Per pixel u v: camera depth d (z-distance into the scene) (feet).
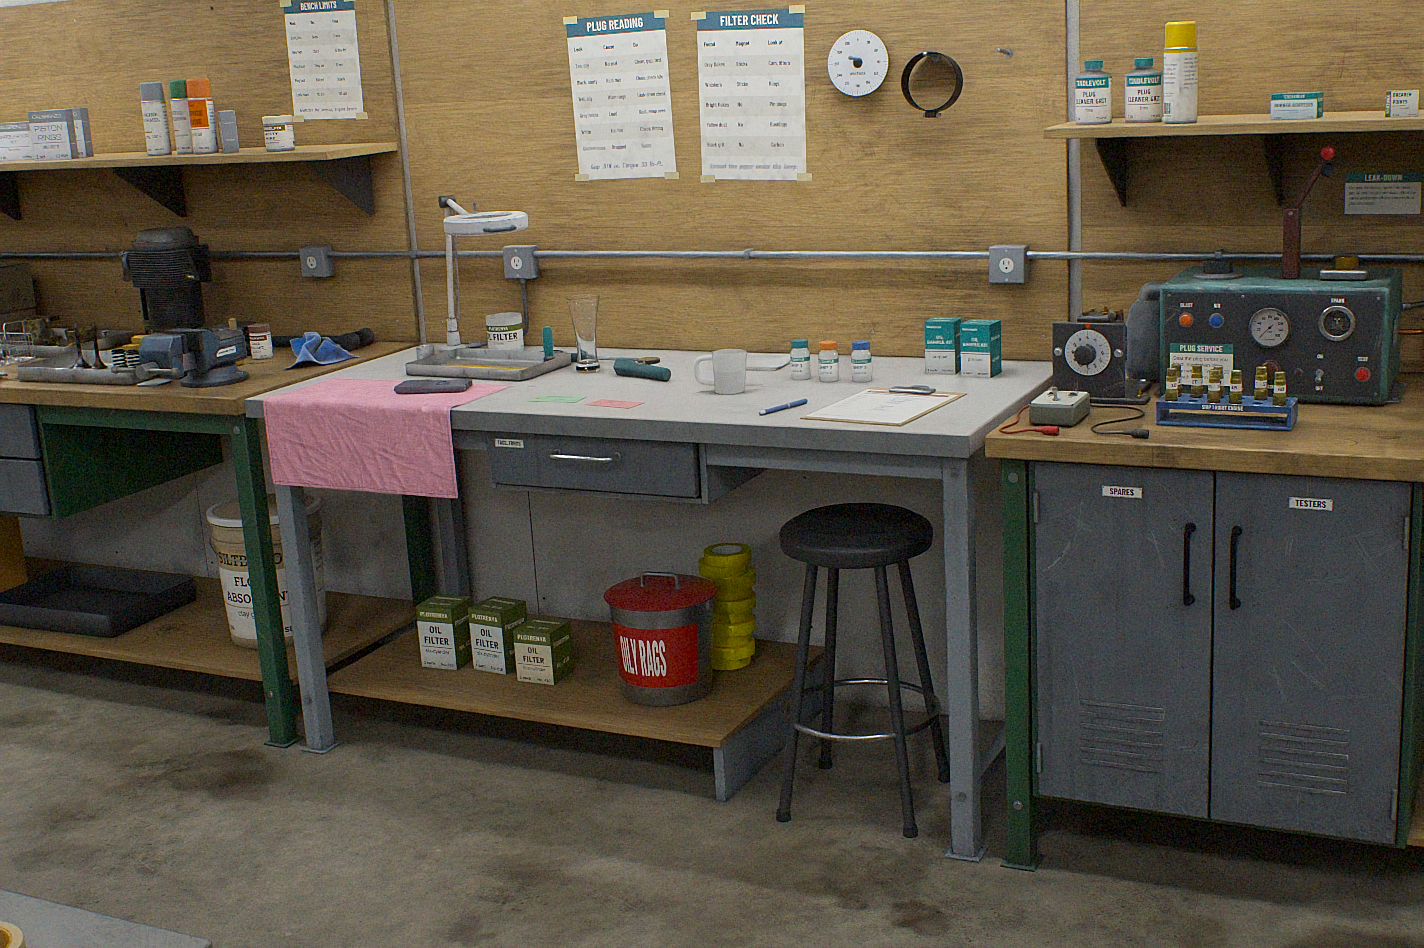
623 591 13.394
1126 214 12.400
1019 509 10.874
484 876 11.817
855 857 11.776
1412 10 11.230
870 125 13.101
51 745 14.587
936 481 13.652
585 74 14.082
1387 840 10.272
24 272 17.040
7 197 17.177
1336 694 10.197
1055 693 11.008
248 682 15.832
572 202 14.435
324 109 15.338
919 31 12.751
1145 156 12.239
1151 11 11.975
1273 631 10.276
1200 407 10.568
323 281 15.819
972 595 11.243
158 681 15.991
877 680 12.977
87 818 13.099
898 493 13.825
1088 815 12.185
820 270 13.580
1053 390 10.854
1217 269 11.375
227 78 15.745
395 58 14.950
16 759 14.324
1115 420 10.864
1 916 5.257
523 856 12.080
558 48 14.136
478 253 14.858
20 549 17.260
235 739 14.496
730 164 13.700
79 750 14.444
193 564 17.554
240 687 15.715
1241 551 10.245
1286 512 10.068
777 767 13.312
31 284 17.128
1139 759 10.860
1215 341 11.200
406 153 15.141
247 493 13.781
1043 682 11.026
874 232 13.299
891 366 13.109
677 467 11.855
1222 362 11.212
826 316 13.653
